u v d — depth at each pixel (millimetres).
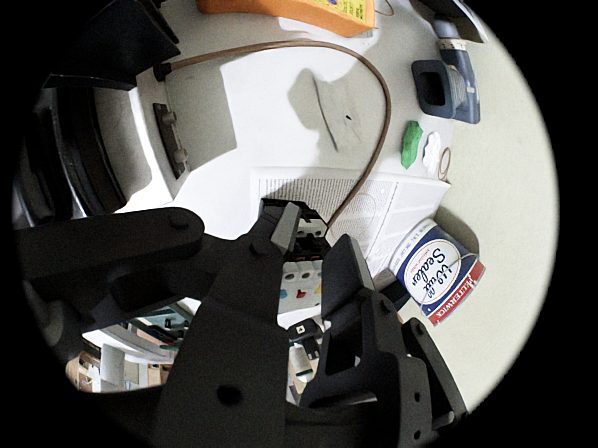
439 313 180
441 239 236
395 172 195
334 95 124
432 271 219
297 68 106
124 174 64
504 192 122
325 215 193
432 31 80
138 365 2015
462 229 252
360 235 235
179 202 135
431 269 222
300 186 164
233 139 124
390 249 297
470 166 197
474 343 150
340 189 181
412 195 234
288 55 98
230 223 162
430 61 85
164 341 239
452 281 178
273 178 152
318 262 104
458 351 202
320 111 132
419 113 158
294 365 349
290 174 155
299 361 354
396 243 295
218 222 158
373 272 324
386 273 360
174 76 82
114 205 59
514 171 87
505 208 124
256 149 134
